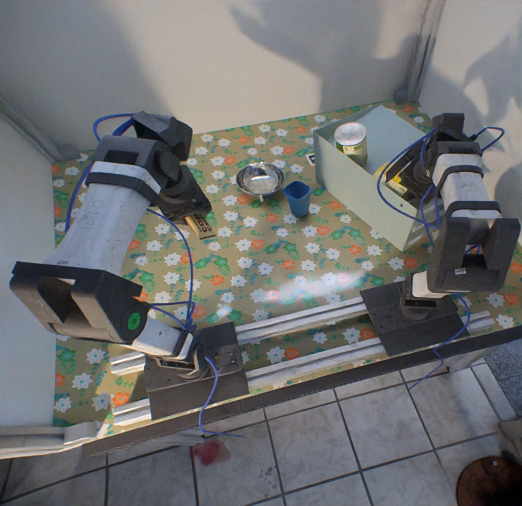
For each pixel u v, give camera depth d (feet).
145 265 3.368
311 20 3.464
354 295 3.219
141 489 4.944
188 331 2.278
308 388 2.845
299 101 4.155
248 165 3.727
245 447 5.156
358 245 3.475
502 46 3.017
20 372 2.589
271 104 4.097
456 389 5.528
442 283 1.753
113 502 4.889
